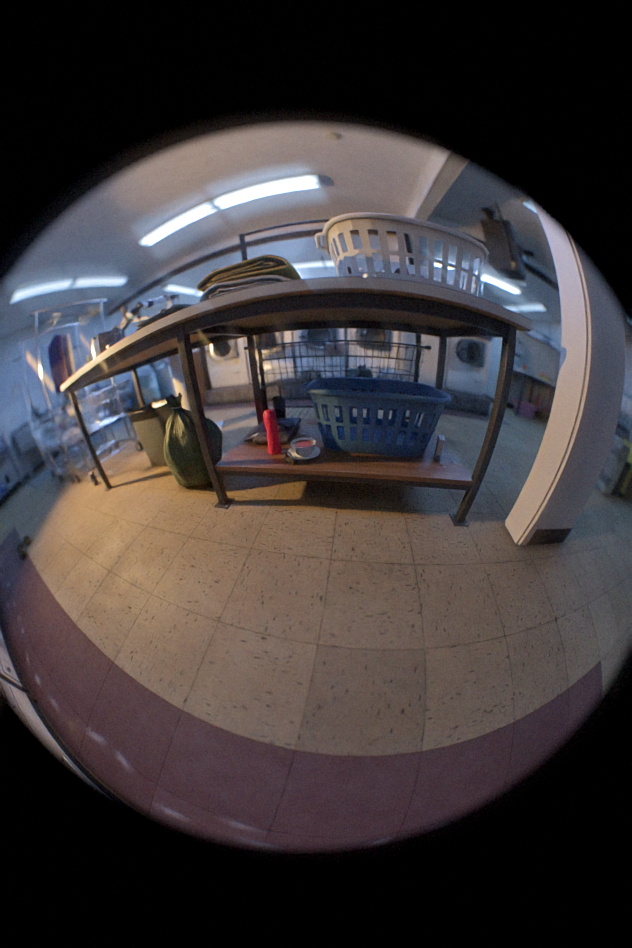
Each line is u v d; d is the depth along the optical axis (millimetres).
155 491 1165
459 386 2307
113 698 263
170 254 1772
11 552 579
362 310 679
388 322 915
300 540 820
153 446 1337
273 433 887
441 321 644
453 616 495
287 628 539
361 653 462
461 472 747
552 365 2124
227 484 1175
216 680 401
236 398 2954
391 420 1112
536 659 260
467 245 255
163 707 301
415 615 528
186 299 4350
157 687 347
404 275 413
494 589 526
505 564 592
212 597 621
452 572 625
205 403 3243
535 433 1876
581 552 465
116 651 402
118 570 677
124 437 2369
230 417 2346
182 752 198
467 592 548
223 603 605
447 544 729
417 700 322
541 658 251
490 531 741
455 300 349
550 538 573
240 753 233
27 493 1374
